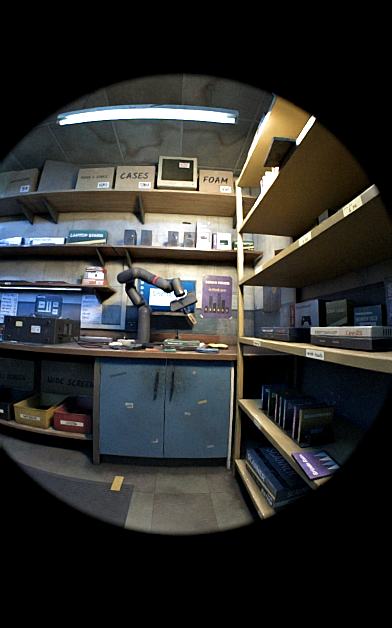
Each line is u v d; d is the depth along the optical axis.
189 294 1.361
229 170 2.056
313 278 0.967
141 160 1.955
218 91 1.204
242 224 1.170
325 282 0.998
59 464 1.090
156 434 1.184
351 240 0.522
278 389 0.902
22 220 1.995
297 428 0.676
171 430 1.190
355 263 0.704
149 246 1.726
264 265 0.865
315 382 1.032
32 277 1.931
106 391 1.203
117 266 1.973
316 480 0.431
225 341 1.905
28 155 1.737
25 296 1.907
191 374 1.233
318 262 0.732
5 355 1.755
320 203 0.873
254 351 1.423
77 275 1.949
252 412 0.944
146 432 1.184
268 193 0.849
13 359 1.641
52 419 1.330
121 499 0.880
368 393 0.681
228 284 1.988
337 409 0.845
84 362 1.690
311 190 0.792
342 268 0.778
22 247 1.709
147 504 0.865
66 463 1.115
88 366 1.664
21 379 1.625
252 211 1.010
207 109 1.109
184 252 1.803
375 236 0.474
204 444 1.187
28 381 1.626
